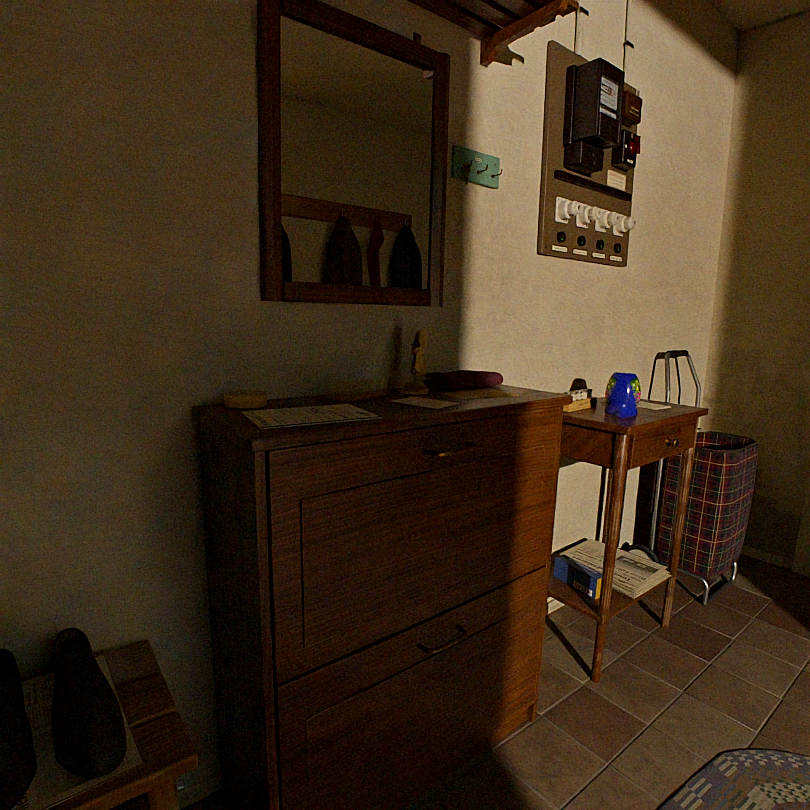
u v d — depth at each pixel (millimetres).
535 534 1191
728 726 1318
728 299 2303
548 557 1255
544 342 1605
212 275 957
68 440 850
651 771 1182
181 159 891
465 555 1048
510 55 1335
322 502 814
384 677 964
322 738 888
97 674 763
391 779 1016
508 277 1458
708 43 1992
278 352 1063
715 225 2252
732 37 2118
